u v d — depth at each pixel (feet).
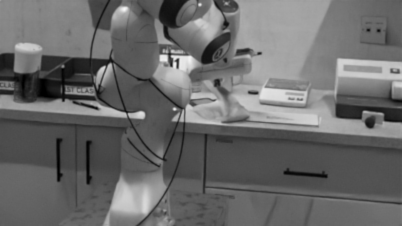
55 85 8.247
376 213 7.616
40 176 8.061
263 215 7.795
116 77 6.409
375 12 8.768
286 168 7.647
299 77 9.067
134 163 6.714
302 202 7.703
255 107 8.194
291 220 7.763
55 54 9.447
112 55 9.343
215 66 7.552
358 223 7.667
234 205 7.817
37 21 9.385
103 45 9.331
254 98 8.541
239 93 8.727
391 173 7.502
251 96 8.618
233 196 7.795
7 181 8.130
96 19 9.270
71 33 9.356
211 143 7.703
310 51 8.978
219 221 7.246
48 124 7.915
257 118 7.748
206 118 7.738
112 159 7.898
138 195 6.669
